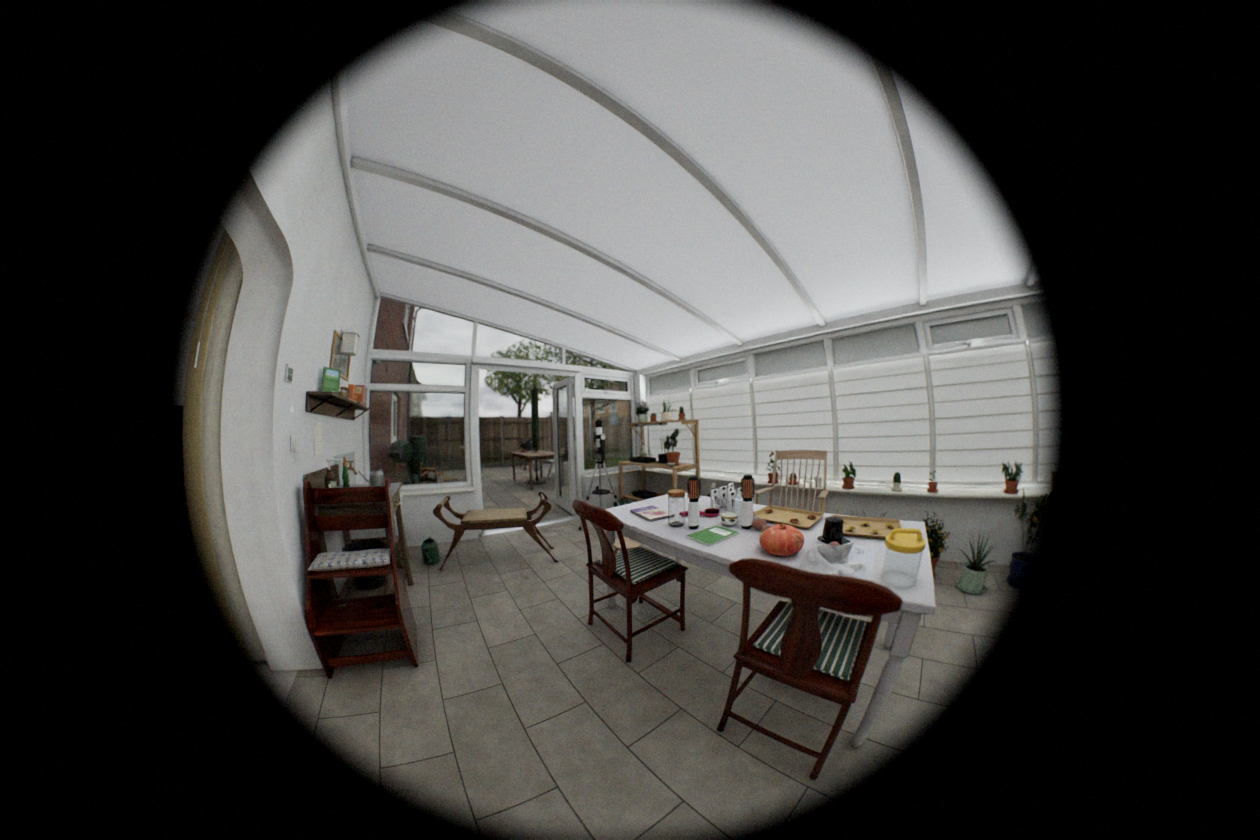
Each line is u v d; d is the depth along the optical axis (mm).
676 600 1723
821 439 2409
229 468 583
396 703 671
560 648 1256
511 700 854
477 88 698
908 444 1724
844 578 466
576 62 629
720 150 994
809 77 516
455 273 2160
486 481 6566
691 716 775
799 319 2390
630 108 831
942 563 1258
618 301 2630
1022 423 906
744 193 1223
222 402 574
